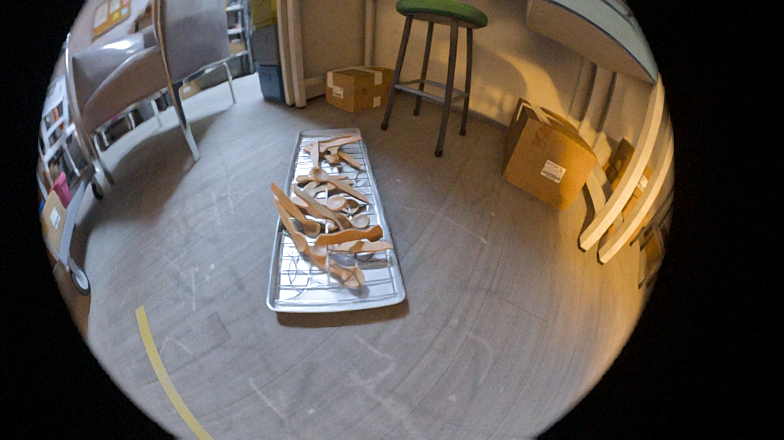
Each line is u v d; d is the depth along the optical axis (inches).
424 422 3.90
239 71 80.44
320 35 32.44
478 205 17.01
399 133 27.88
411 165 21.93
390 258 13.06
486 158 23.50
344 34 36.31
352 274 11.24
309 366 7.31
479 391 4.77
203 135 28.89
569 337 4.52
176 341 5.97
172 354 4.95
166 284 9.20
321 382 6.54
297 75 31.02
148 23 31.06
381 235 14.05
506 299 9.55
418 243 14.19
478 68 29.35
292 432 3.29
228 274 11.39
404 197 18.06
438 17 16.32
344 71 32.70
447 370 6.65
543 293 8.85
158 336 5.45
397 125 29.97
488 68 27.95
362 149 24.05
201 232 13.90
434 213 16.48
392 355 7.96
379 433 3.62
